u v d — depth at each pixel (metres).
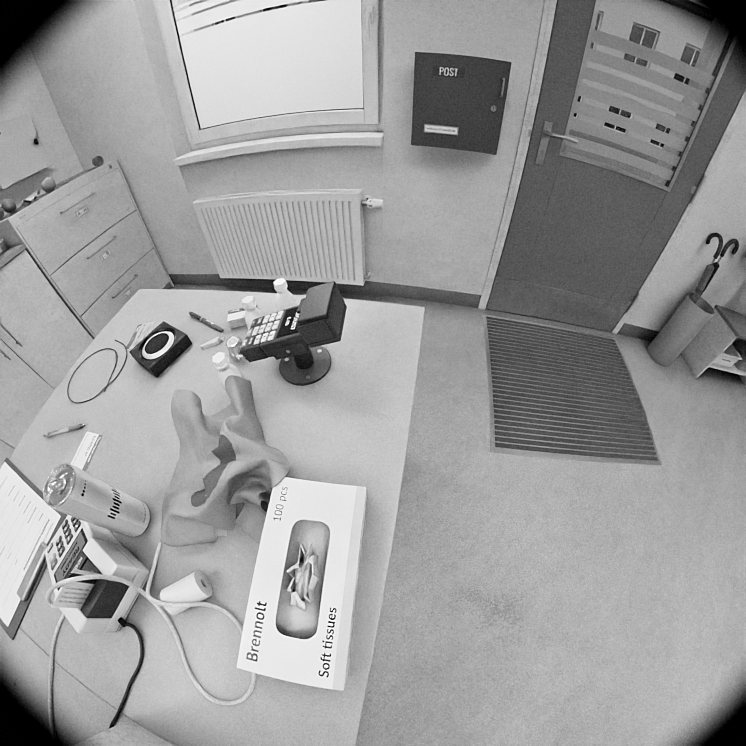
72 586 0.192
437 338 1.611
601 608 0.764
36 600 0.230
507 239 1.389
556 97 0.817
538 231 1.312
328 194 1.284
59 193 0.928
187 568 0.308
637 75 0.643
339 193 1.274
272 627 0.241
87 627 0.192
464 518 1.029
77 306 1.217
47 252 0.962
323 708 0.217
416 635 0.775
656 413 1.285
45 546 0.276
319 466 0.411
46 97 0.812
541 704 0.585
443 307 1.779
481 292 1.693
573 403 1.338
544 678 0.641
